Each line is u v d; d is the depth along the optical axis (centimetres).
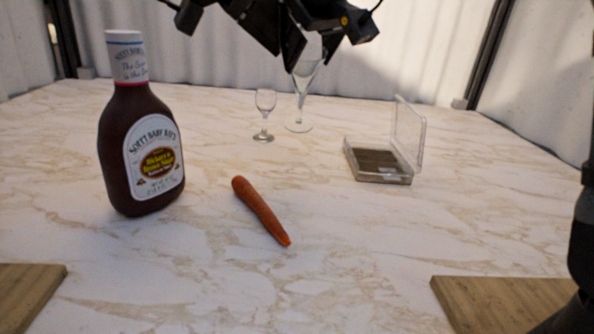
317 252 42.7
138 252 39.6
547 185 67.8
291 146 72.7
